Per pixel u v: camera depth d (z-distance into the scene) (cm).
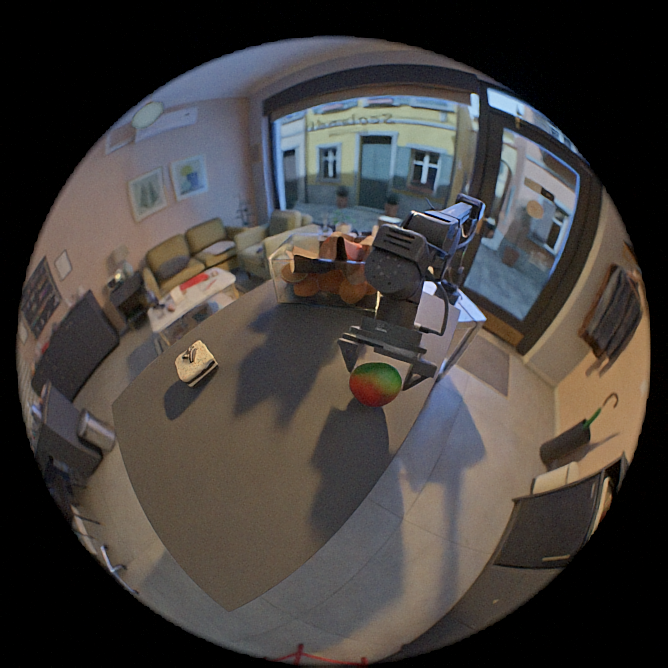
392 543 62.0
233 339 40.6
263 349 38.9
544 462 69.8
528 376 125.5
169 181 110.1
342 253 39.7
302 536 17.9
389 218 146.7
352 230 194.6
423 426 105.2
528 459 77.9
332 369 36.0
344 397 32.4
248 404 30.9
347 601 37.2
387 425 29.1
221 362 36.4
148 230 129.8
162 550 36.9
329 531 18.6
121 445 20.8
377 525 69.8
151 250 138.1
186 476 21.2
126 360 129.5
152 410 27.7
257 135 133.2
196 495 19.6
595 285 39.7
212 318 45.6
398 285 18.1
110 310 129.6
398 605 31.2
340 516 20.1
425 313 47.7
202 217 182.8
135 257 133.4
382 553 58.5
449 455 91.9
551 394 109.4
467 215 32.4
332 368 36.2
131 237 114.0
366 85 44.8
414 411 30.5
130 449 21.1
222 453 24.9
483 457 87.5
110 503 39.1
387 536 65.1
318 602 36.6
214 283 130.8
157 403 28.9
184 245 169.3
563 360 94.5
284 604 33.3
